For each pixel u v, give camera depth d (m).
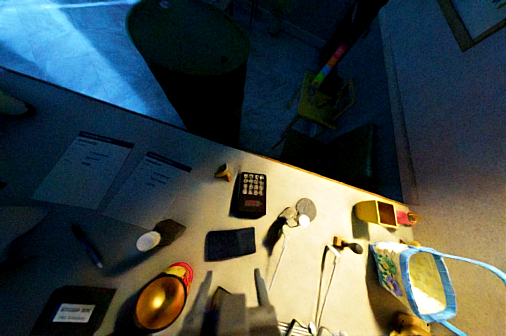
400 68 0.788
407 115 0.671
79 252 0.277
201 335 0.112
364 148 0.732
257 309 0.139
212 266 0.325
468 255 0.391
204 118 0.788
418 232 0.505
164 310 0.256
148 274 0.293
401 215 0.447
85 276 0.269
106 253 0.286
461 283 0.388
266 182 0.396
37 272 0.255
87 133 0.341
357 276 0.406
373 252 0.426
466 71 0.515
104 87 1.267
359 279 0.405
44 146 0.313
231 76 0.595
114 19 1.511
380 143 0.756
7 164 0.289
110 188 0.320
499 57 0.449
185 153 0.387
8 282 0.243
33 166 0.298
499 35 0.464
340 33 1.838
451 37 0.595
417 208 0.528
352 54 1.335
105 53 1.368
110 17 1.506
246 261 0.346
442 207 0.467
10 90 0.328
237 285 0.326
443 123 0.532
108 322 0.259
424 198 0.518
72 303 0.245
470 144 0.451
